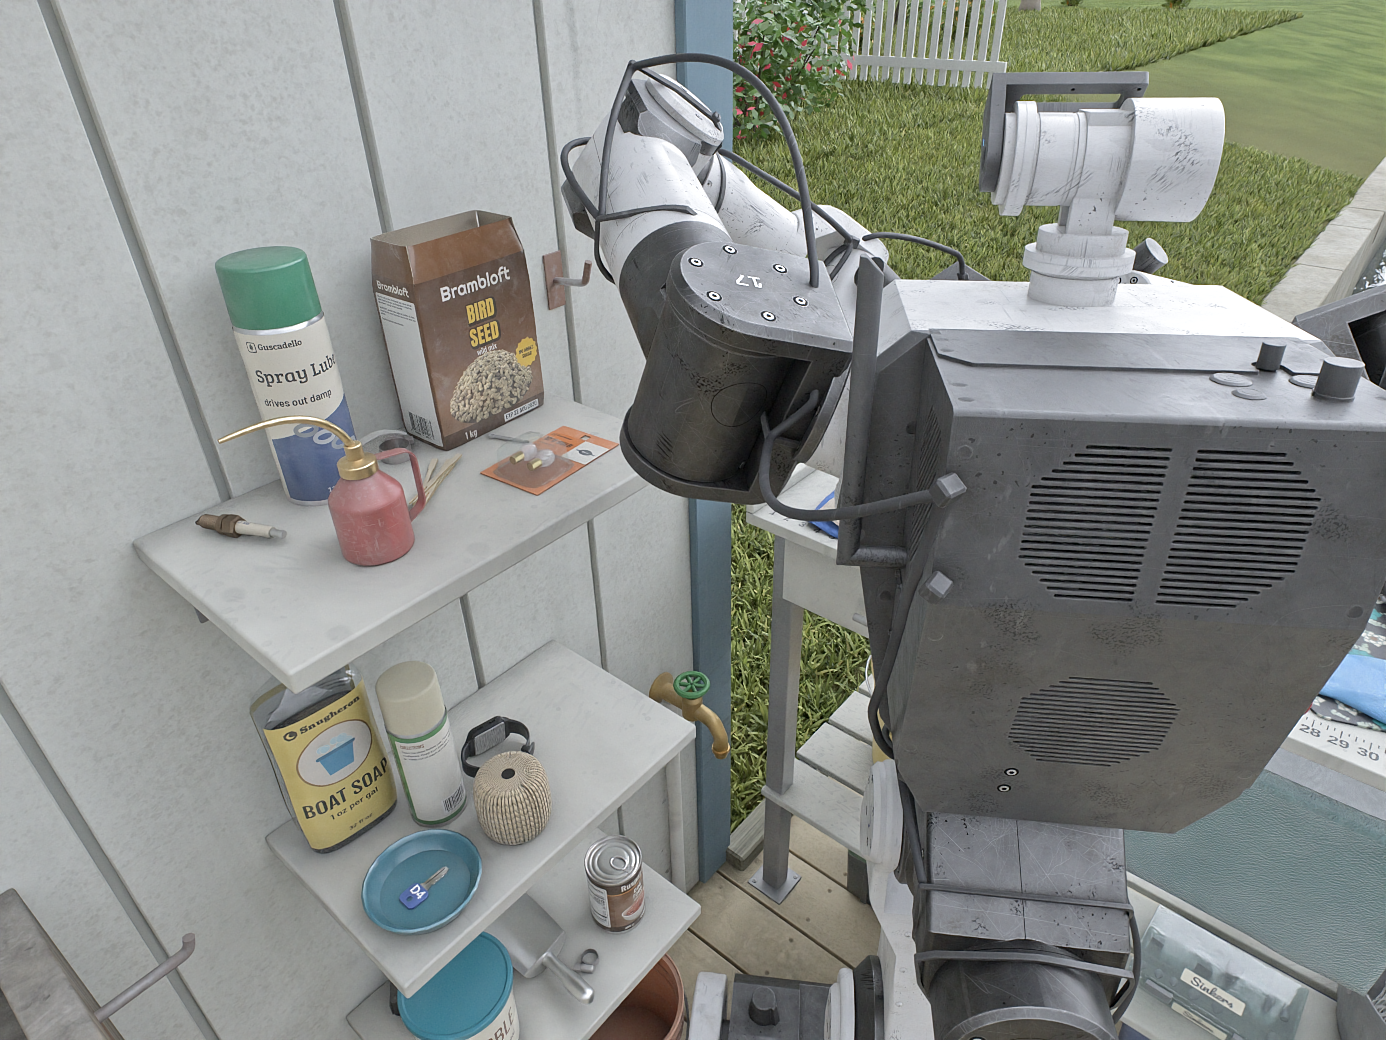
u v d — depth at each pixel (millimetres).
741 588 2817
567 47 860
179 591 662
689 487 595
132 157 614
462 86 788
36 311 601
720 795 1689
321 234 735
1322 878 934
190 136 637
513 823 856
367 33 708
